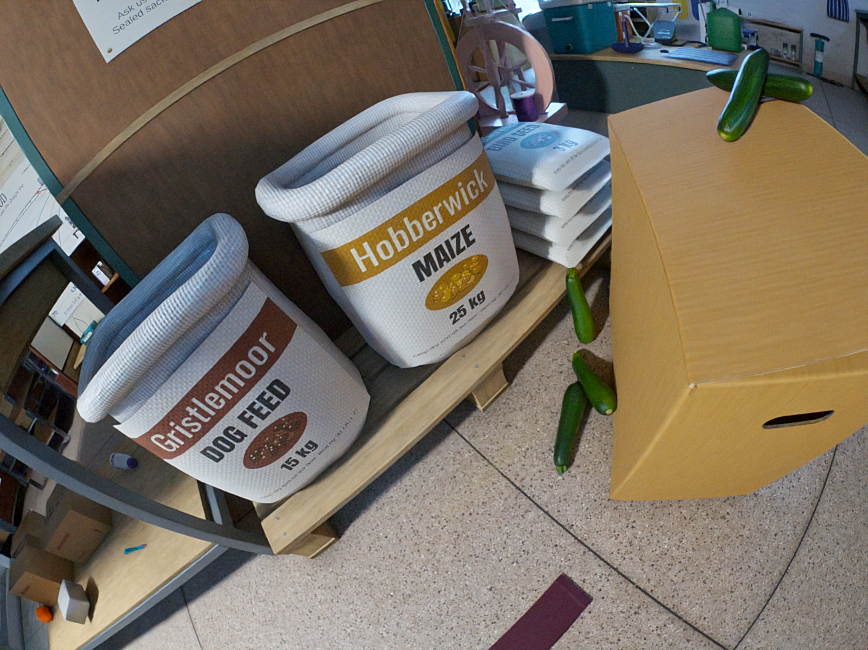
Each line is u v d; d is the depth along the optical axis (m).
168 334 0.311
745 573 0.321
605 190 0.753
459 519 0.608
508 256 0.656
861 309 0.117
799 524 0.317
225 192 0.575
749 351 0.168
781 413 0.185
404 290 0.537
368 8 0.552
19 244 0.328
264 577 0.598
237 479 0.462
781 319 0.162
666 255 0.257
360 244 0.464
